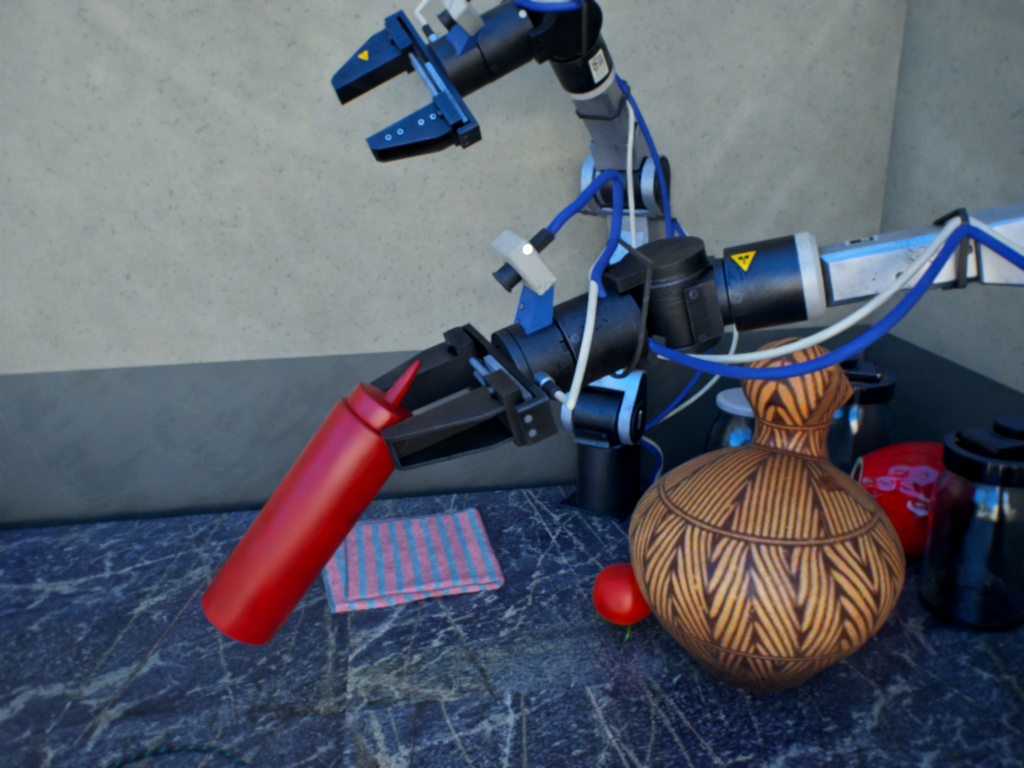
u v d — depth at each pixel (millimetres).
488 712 724
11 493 1086
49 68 943
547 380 530
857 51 1066
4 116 952
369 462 520
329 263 1054
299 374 1092
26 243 996
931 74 1017
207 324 1056
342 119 1004
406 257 1066
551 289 537
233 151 997
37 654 815
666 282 554
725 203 1103
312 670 783
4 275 1004
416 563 947
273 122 994
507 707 730
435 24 986
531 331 545
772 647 655
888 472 916
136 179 992
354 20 972
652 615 856
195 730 711
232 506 1135
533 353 539
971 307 973
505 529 1035
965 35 954
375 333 1090
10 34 927
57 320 1029
